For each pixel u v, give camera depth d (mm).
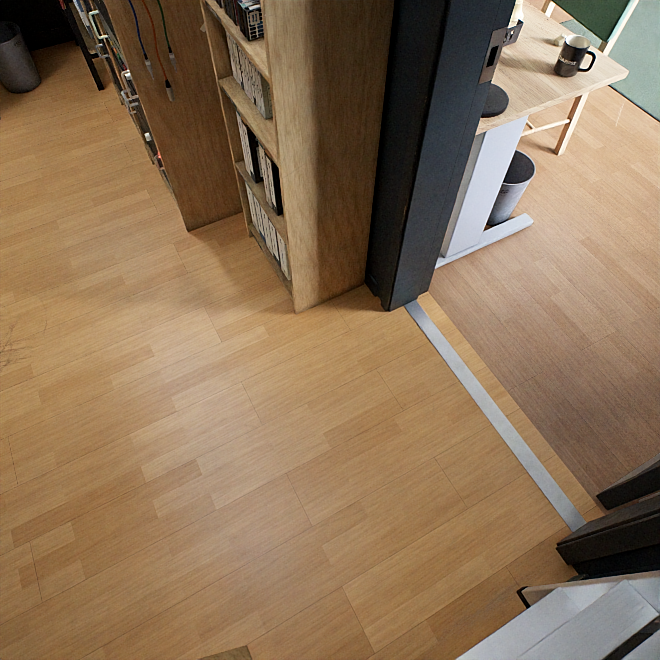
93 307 2004
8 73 2636
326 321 1972
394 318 1981
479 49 1133
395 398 1800
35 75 2741
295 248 1649
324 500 1611
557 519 1583
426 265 1837
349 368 1863
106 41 1926
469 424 1749
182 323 1965
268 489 1629
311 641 1408
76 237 2199
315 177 1436
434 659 1387
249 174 1808
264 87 1371
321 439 1718
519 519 1583
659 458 1488
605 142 2548
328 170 1440
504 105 1481
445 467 1669
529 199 2331
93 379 1836
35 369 1857
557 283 2074
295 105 1209
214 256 2145
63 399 1794
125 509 1595
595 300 2030
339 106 1278
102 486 1633
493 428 1741
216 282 2071
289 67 1122
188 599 1462
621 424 1751
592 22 2022
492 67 1214
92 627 1425
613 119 2646
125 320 1972
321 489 1630
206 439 1717
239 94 1517
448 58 1108
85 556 1522
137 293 2041
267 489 1629
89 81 2811
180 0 1480
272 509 1596
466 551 1533
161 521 1576
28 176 2402
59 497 1614
